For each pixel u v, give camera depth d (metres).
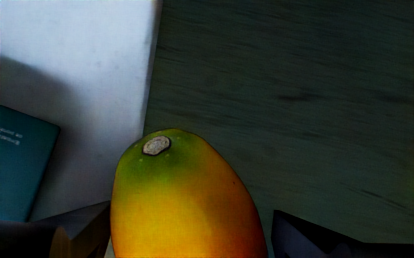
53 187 0.324
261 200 0.554
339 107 0.641
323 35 0.709
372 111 0.645
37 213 0.340
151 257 0.205
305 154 0.595
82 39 0.260
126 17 0.251
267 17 0.713
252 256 0.215
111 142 0.298
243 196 0.214
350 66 0.683
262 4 0.727
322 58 0.684
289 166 0.583
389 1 0.770
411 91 0.674
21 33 0.262
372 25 0.735
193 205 0.200
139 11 0.248
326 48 0.696
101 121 0.289
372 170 0.596
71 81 0.276
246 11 0.714
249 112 0.617
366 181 0.586
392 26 0.740
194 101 0.615
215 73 0.644
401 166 0.605
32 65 0.273
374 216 0.562
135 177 0.202
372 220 0.559
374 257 0.162
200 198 0.201
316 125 0.621
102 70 0.270
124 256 0.212
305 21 0.720
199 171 0.202
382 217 0.563
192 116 0.603
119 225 0.209
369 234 0.549
